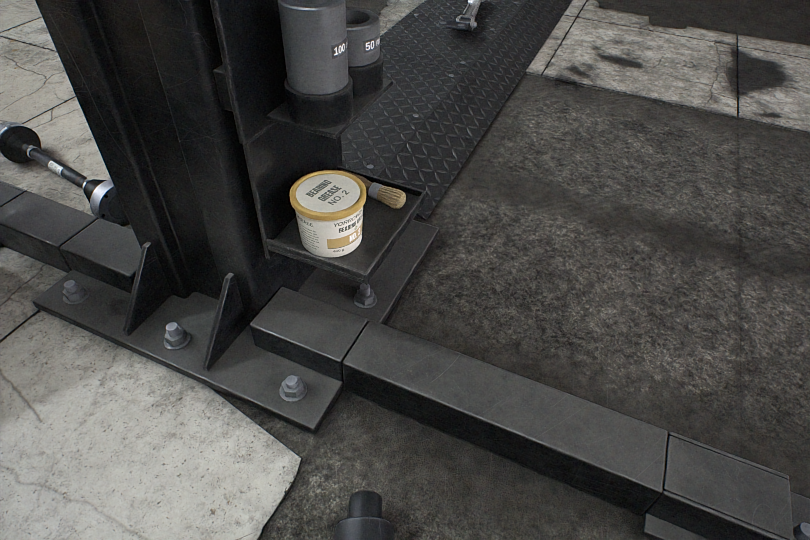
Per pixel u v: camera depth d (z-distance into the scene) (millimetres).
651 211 1259
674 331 999
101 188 1093
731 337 993
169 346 907
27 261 1073
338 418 850
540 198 1282
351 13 713
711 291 1077
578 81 1733
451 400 783
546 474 784
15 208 1066
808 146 1493
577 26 2079
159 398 861
